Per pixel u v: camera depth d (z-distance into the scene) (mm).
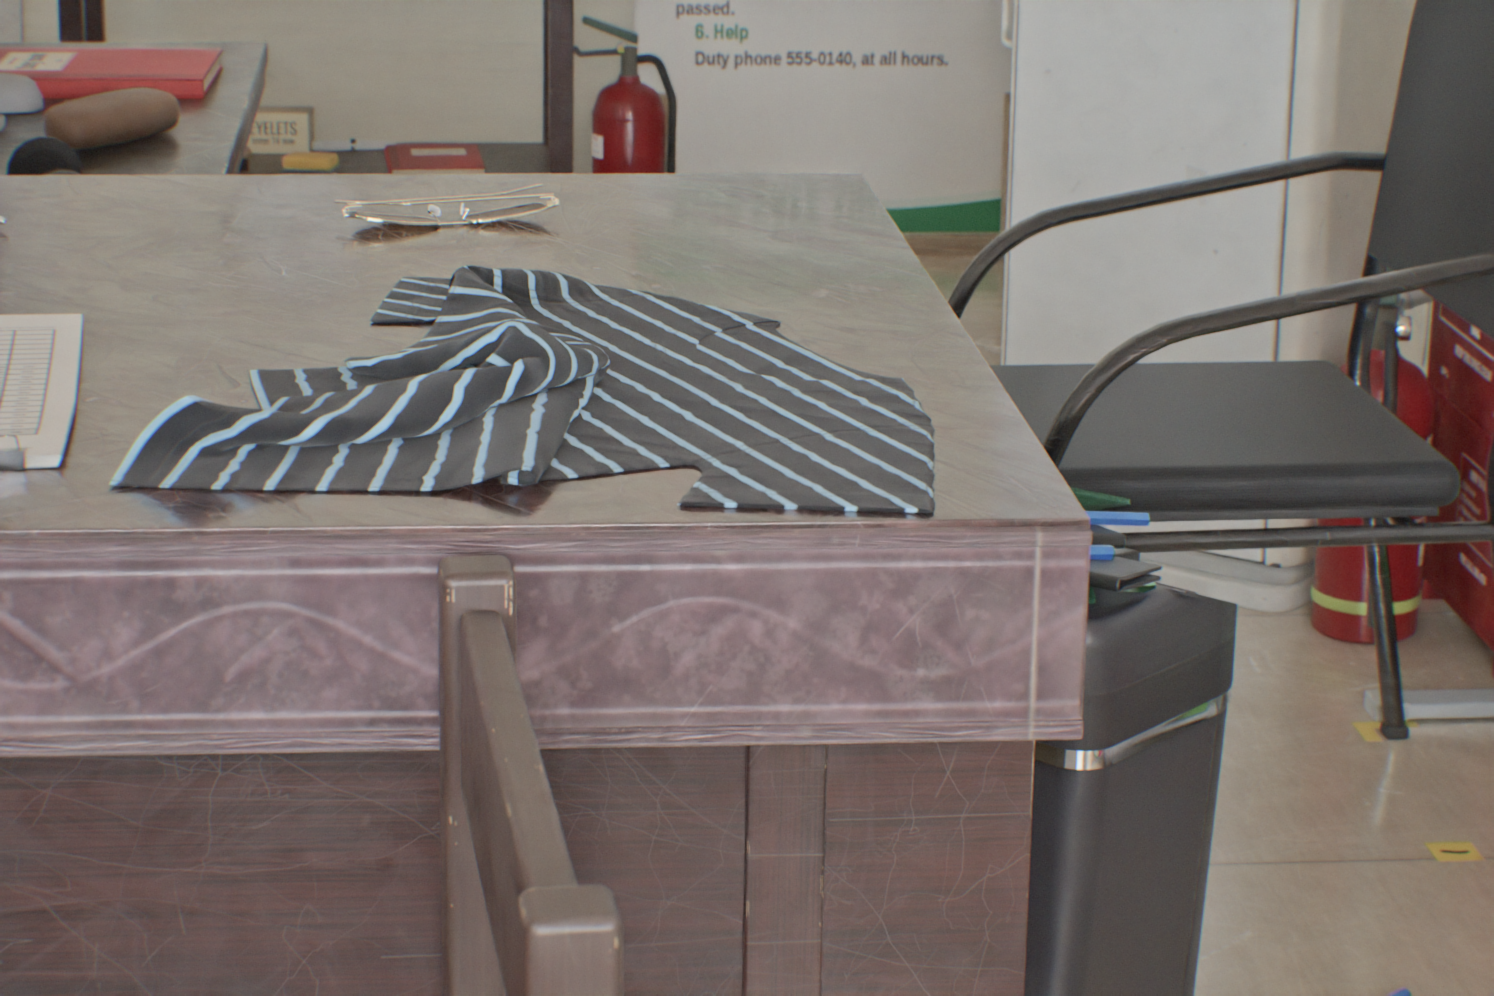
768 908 1662
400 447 1593
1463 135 3317
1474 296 3250
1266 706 3842
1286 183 4058
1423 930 3226
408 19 6180
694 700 1508
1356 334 3602
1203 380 3491
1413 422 3985
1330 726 3780
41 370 1707
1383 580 3683
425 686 1495
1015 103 4247
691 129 6146
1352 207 4133
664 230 2108
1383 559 3676
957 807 1662
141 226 2097
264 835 1633
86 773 1616
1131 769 2710
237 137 3053
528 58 6221
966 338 1838
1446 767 3658
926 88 6168
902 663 1512
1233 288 4127
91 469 1557
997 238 3564
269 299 1904
